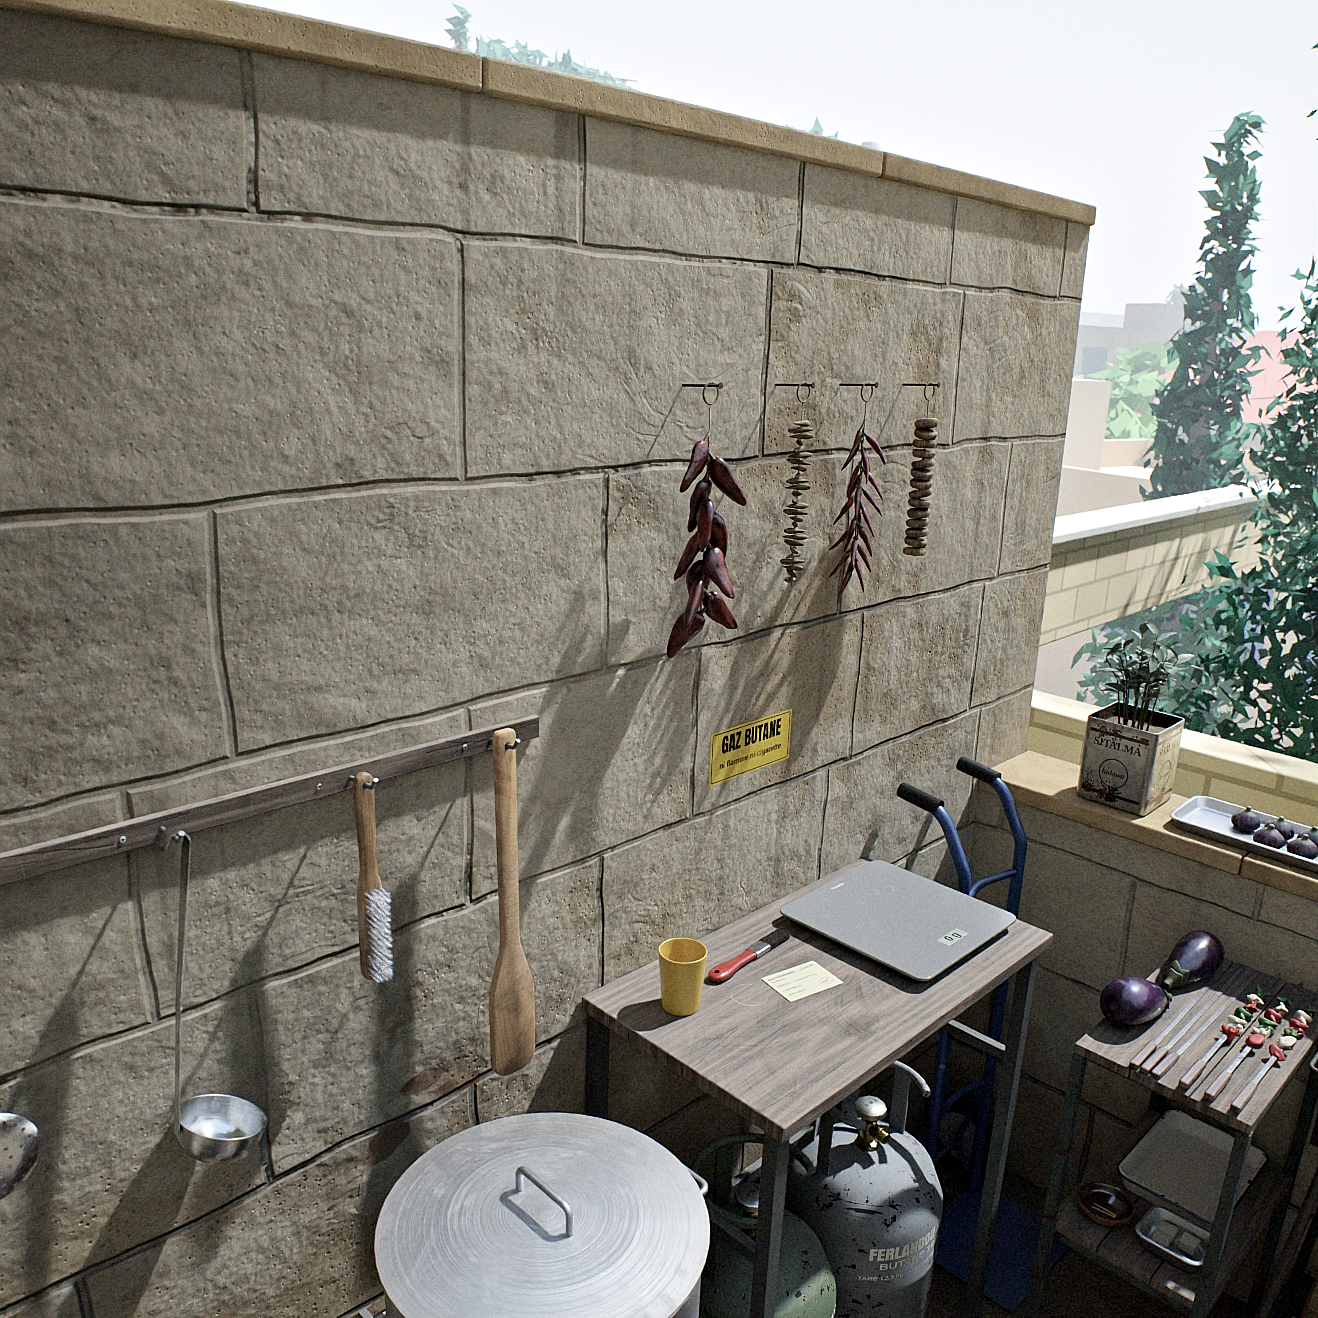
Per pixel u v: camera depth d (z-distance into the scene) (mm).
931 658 2158
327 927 1315
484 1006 1526
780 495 1723
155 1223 1237
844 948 1802
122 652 1073
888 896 1939
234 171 1042
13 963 1063
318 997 1328
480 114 1211
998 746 2450
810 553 1810
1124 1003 1817
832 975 1730
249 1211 1325
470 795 1424
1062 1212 1945
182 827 1145
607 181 1354
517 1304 1101
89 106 942
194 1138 1164
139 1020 1170
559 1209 1220
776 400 1667
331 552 1209
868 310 1774
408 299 1203
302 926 1290
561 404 1384
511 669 1425
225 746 1172
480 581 1359
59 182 940
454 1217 1207
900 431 1912
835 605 1892
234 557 1132
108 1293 1213
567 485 1421
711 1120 1987
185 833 1109
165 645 1102
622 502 1494
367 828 1265
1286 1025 1867
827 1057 1530
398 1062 1439
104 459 1021
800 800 1951
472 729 1402
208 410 1079
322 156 1099
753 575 1721
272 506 1149
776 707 1840
